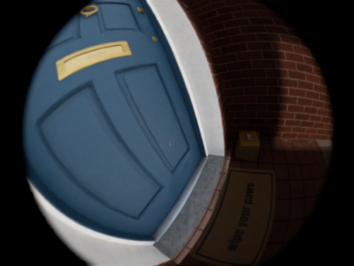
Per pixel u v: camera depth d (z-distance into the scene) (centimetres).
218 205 43.9
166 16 26.3
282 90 36.7
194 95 58.3
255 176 46.7
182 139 60.7
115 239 15.7
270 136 64.4
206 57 38.4
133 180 33.6
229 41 40.4
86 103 18.8
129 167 32.5
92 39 11.6
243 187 45.7
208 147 81.1
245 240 17.4
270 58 29.5
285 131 49.9
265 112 57.5
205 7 23.9
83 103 17.9
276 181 34.4
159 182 44.5
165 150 48.7
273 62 29.7
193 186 64.4
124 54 24.7
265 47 26.3
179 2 16.9
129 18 18.5
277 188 30.5
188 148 67.5
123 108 29.5
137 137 34.9
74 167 15.4
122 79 28.3
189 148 67.3
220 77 63.7
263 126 65.2
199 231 34.4
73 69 11.1
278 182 32.8
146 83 36.9
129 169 32.5
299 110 30.5
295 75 20.2
